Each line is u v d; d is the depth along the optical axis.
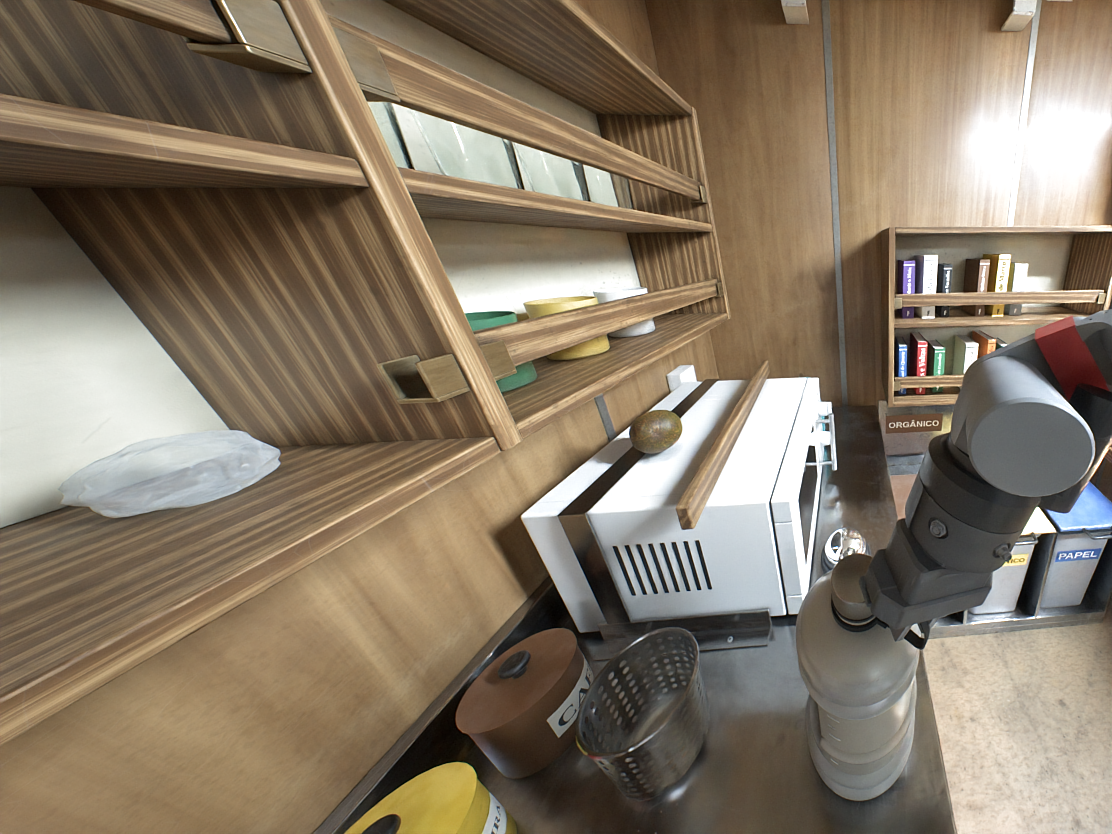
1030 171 1.067
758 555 0.481
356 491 0.215
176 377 0.240
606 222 0.477
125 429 0.223
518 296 0.491
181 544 0.177
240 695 0.264
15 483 0.193
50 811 0.202
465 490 0.422
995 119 1.009
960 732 1.008
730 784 0.372
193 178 0.180
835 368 1.258
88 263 0.214
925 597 0.254
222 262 0.220
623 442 0.588
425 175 0.239
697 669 0.379
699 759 0.391
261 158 0.172
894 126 0.995
